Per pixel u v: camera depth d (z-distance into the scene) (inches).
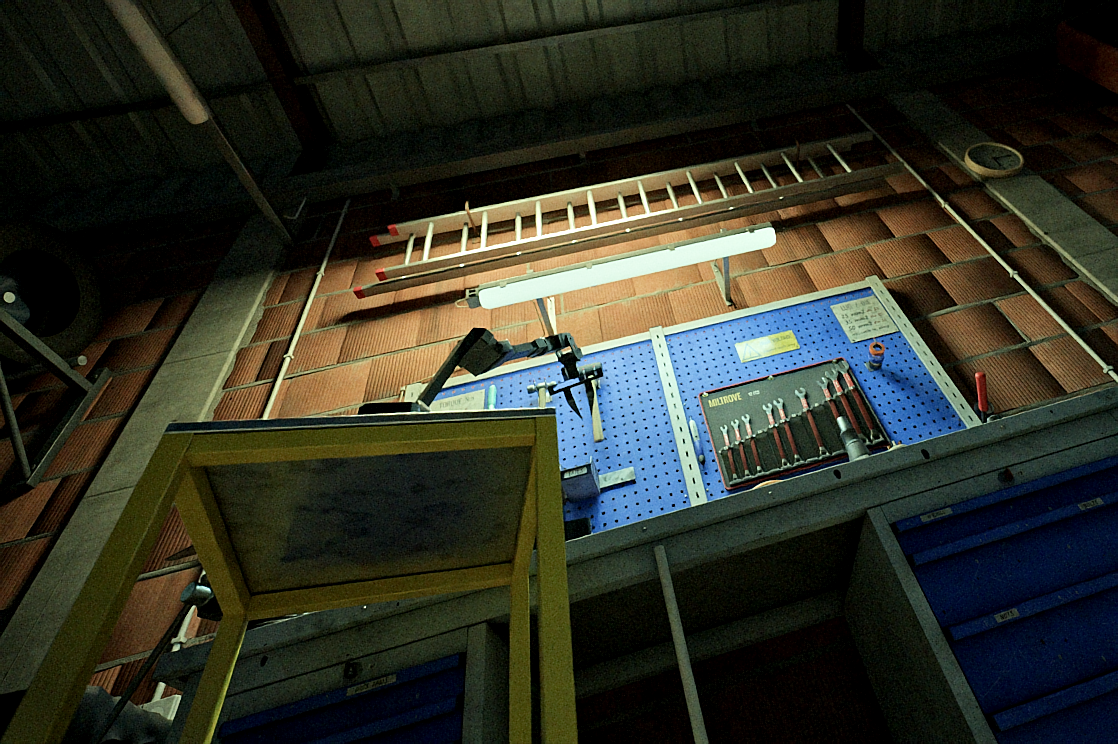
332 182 136.93
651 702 61.26
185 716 40.09
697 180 131.75
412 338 103.83
